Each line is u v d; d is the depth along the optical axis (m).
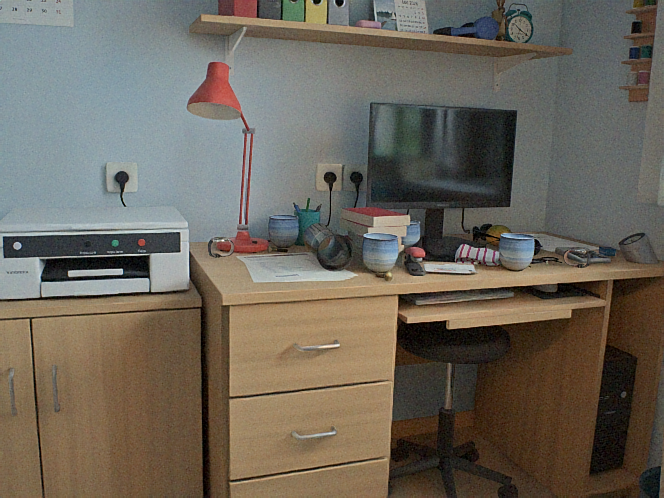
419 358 2.193
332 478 1.510
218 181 1.928
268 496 1.461
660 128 1.711
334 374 1.461
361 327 1.463
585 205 2.162
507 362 2.163
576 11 2.160
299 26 1.686
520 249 1.596
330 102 2.002
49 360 1.423
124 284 1.492
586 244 2.076
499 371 2.209
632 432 1.937
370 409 1.511
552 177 2.317
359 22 1.780
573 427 1.860
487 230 2.089
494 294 1.673
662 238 1.862
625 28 1.959
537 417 2.018
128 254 1.487
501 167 1.998
